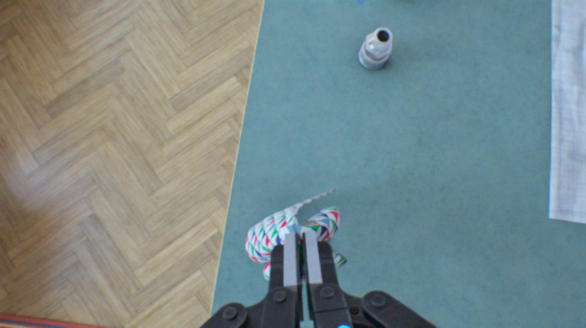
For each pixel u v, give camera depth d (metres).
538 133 0.388
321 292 0.123
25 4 1.179
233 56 1.187
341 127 0.377
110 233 1.075
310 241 0.154
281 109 0.377
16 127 1.111
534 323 0.355
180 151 1.127
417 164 0.375
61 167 1.099
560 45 0.406
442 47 0.398
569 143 0.387
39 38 1.162
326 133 0.375
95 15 1.185
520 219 0.372
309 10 0.397
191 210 1.099
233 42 1.195
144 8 1.198
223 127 1.147
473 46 0.401
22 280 1.040
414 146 0.378
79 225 1.074
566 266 0.366
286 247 0.152
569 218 0.374
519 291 0.360
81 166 1.103
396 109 0.384
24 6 1.177
